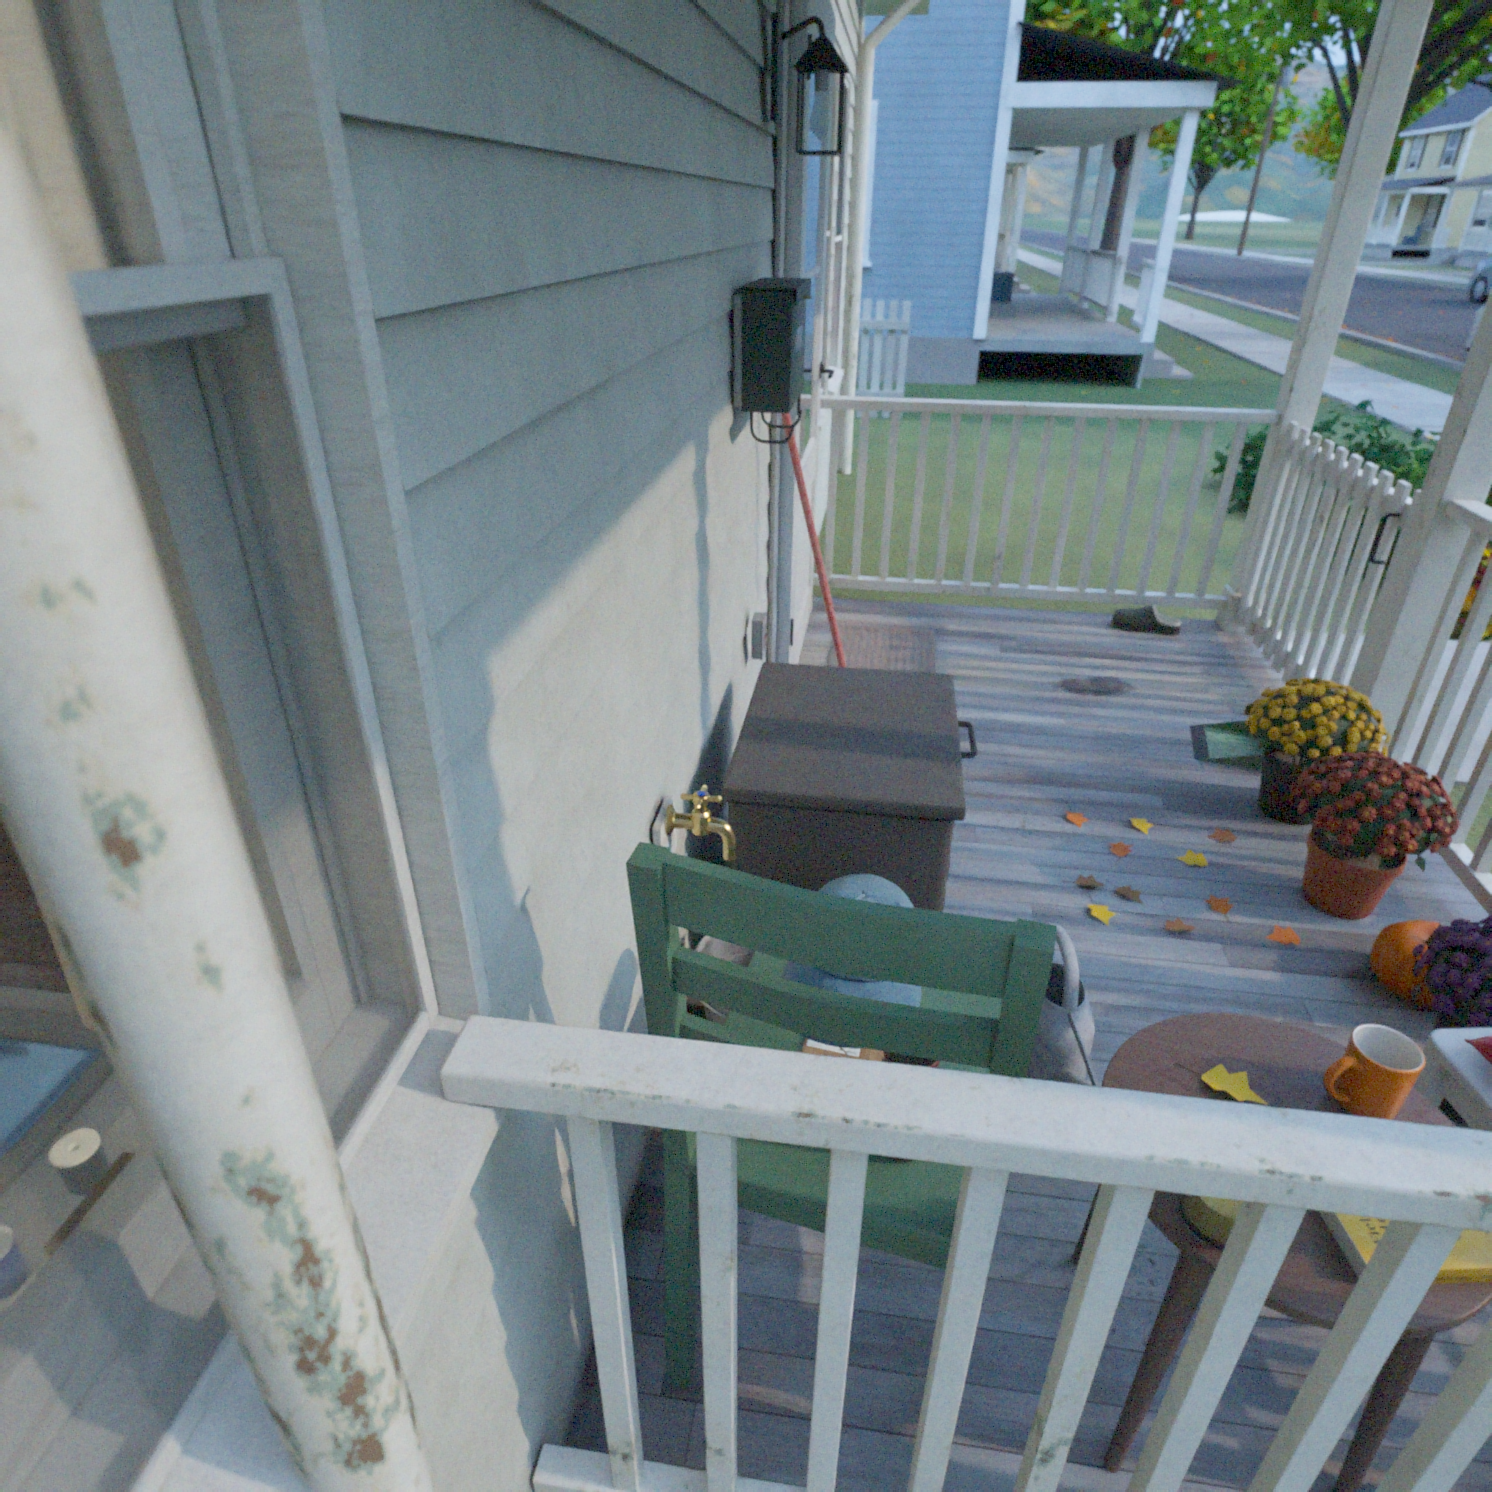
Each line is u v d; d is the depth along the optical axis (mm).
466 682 829
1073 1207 1657
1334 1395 888
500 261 827
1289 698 2570
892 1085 806
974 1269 873
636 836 1488
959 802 1793
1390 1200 732
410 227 678
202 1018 394
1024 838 2632
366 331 623
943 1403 986
